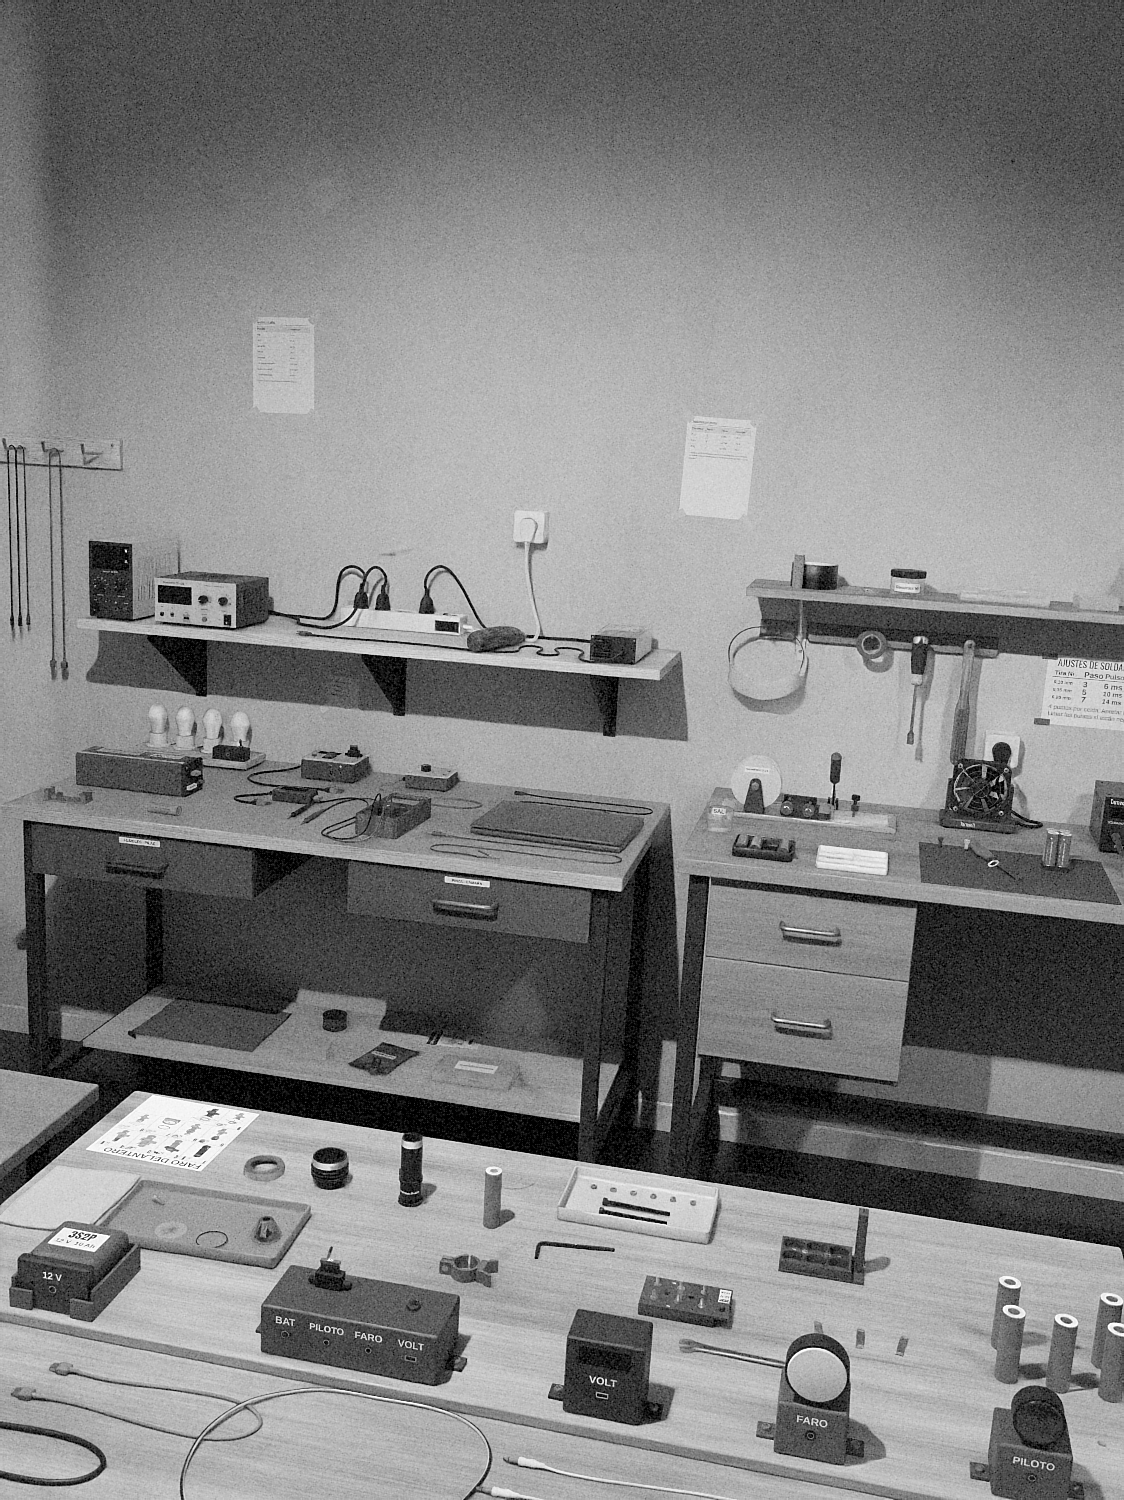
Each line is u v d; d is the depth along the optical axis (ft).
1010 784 9.856
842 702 10.357
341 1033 11.127
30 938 10.027
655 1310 4.707
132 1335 4.415
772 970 8.918
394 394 10.627
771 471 10.149
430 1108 11.446
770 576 10.293
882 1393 4.399
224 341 10.830
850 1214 5.411
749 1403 4.260
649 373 10.199
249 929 11.757
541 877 9.012
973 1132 10.770
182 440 11.057
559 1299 4.783
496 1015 11.429
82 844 9.723
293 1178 5.448
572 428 10.393
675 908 10.933
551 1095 10.288
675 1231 5.163
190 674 11.199
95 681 11.621
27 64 10.742
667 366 10.163
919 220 9.622
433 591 10.858
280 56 10.326
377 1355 4.276
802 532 10.185
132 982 12.095
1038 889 8.554
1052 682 10.009
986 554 9.945
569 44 9.885
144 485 11.197
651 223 9.998
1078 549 9.809
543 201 10.126
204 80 10.478
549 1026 11.348
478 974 11.393
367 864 9.296
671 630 10.524
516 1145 10.933
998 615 10.007
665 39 9.745
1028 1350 4.650
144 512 11.241
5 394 11.301
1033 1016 10.501
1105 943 10.287
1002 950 10.456
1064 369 9.608
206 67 10.457
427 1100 11.577
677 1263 5.029
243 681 11.339
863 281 9.773
